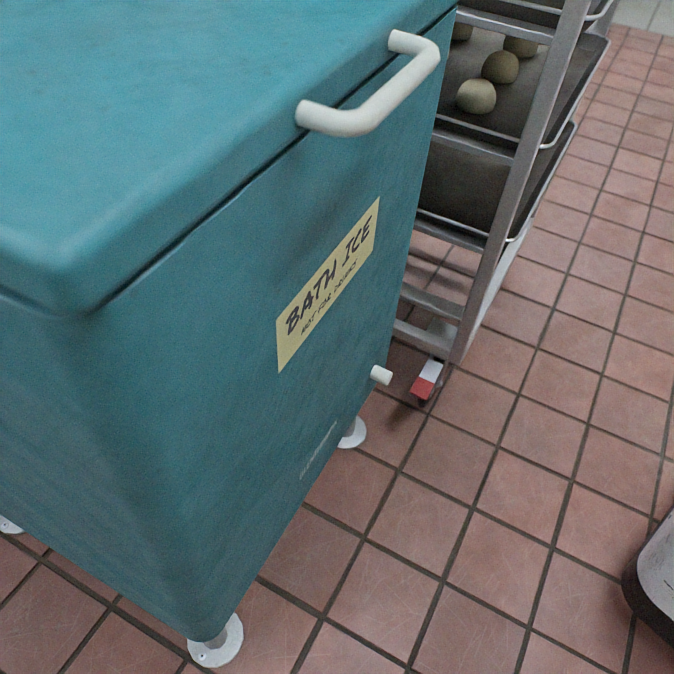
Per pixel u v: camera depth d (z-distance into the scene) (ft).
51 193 0.872
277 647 2.983
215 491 1.689
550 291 4.898
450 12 1.866
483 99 2.872
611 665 3.021
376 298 2.499
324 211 1.581
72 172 0.911
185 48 1.230
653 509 3.632
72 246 0.810
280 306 1.570
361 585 3.213
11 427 1.470
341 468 3.681
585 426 4.017
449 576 3.275
